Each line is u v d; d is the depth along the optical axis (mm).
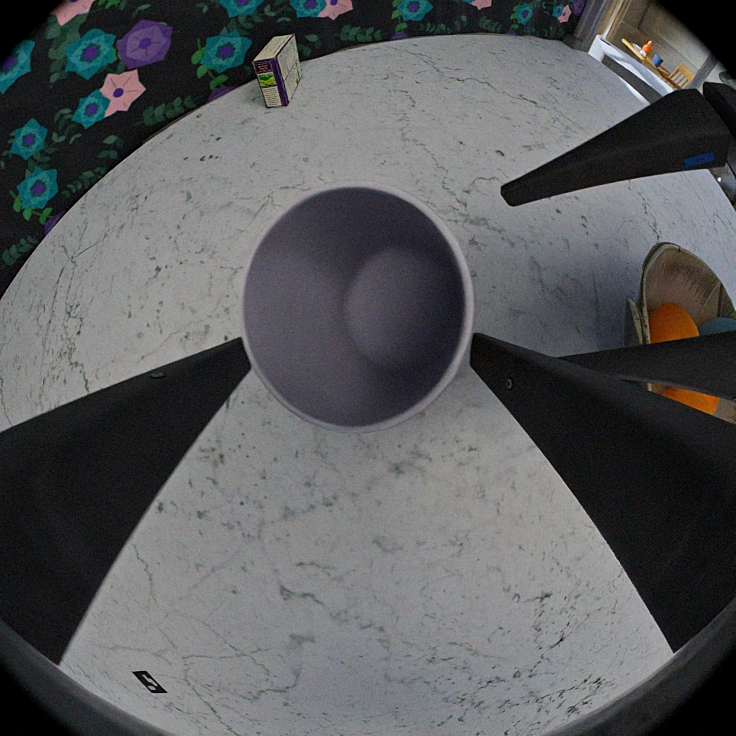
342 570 194
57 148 180
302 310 126
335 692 169
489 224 236
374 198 82
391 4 232
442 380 76
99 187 266
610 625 166
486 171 247
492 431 208
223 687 167
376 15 250
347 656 178
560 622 175
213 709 158
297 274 116
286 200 244
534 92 280
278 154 255
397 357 165
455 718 156
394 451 208
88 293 237
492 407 211
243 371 98
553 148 256
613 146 62
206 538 198
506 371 77
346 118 263
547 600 181
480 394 213
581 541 189
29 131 126
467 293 70
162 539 197
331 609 187
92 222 255
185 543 197
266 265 97
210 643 179
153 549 195
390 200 79
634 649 151
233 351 90
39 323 235
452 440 208
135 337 227
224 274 233
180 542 197
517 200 101
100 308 233
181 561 194
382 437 210
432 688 168
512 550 192
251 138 262
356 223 110
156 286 234
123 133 244
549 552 189
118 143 250
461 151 252
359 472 206
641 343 152
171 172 259
